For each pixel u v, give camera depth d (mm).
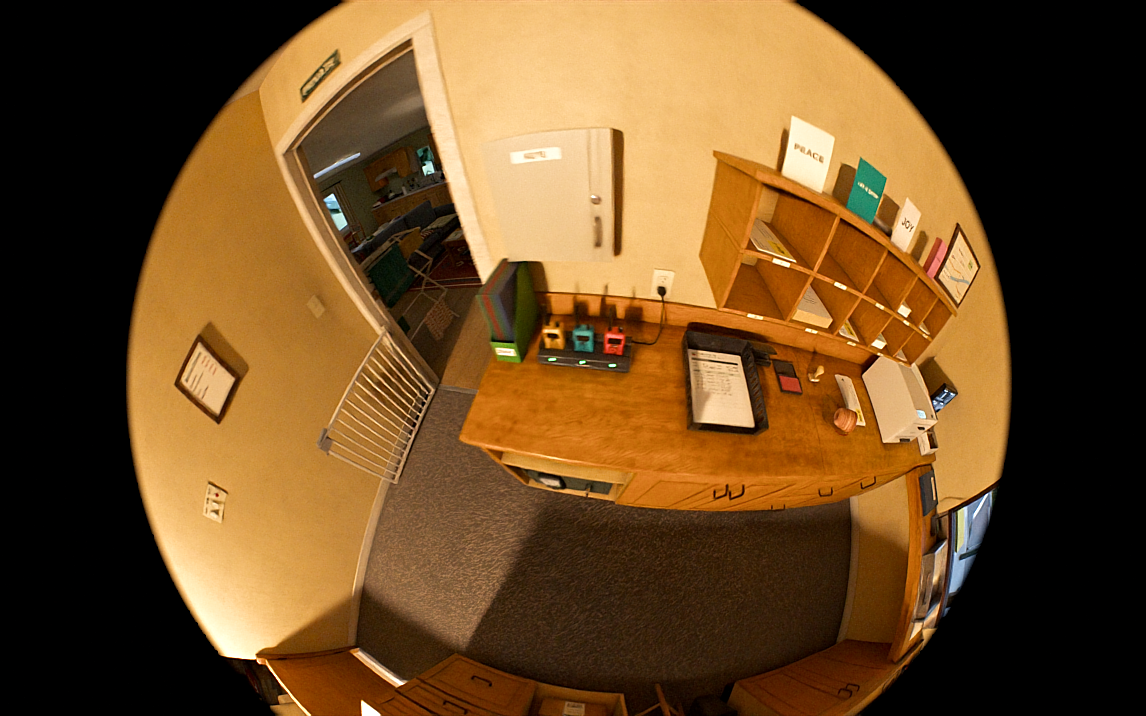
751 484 673
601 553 1241
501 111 391
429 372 1880
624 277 808
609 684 732
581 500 1430
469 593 1120
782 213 414
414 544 1288
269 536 491
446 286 2867
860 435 544
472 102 360
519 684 649
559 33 183
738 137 331
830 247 398
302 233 646
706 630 859
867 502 835
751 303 518
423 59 198
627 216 624
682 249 667
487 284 682
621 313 920
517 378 832
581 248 656
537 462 968
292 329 748
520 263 750
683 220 588
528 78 306
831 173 264
